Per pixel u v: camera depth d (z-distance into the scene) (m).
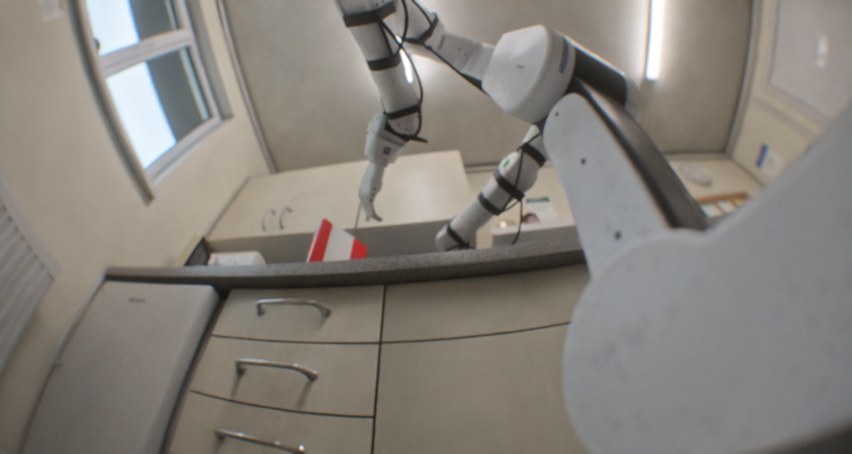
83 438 0.276
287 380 0.482
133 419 0.349
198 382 0.472
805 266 0.055
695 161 1.852
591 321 0.186
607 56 1.564
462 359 0.486
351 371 0.491
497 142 1.984
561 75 0.354
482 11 1.478
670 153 1.944
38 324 0.406
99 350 0.472
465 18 1.509
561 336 0.485
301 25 1.525
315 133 1.957
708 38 1.327
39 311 0.422
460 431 0.386
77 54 0.553
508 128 1.919
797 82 0.862
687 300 0.119
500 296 0.581
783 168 1.186
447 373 0.469
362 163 1.712
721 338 0.091
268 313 0.612
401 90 0.657
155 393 0.404
